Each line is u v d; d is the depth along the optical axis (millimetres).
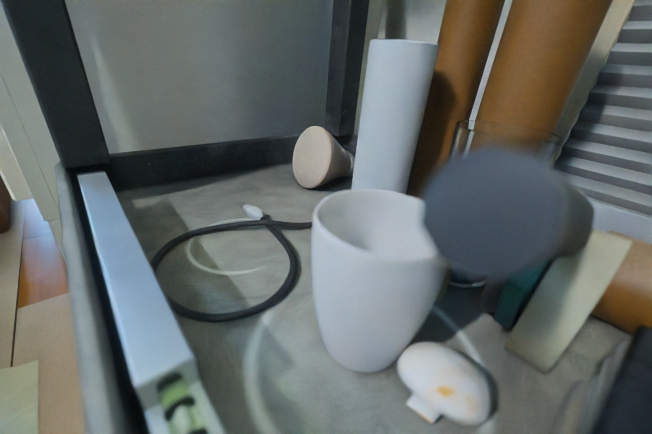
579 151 385
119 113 392
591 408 139
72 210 243
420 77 279
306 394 176
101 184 283
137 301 158
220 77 454
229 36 439
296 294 250
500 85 273
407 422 167
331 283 153
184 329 211
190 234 307
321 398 175
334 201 189
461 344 217
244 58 465
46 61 272
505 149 65
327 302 163
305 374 188
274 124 549
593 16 229
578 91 373
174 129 443
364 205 204
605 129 367
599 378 154
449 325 233
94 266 222
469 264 71
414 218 195
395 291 140
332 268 148
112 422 110
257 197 414
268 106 526
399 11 570
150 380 123
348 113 541
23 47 259
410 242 203
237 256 291
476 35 303
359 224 210
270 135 553
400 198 197
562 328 157
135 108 401
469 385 144
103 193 267
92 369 127
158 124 426
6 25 302
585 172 385
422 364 153
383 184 329
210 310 228
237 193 420
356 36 482
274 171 511
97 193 266
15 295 412
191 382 138
